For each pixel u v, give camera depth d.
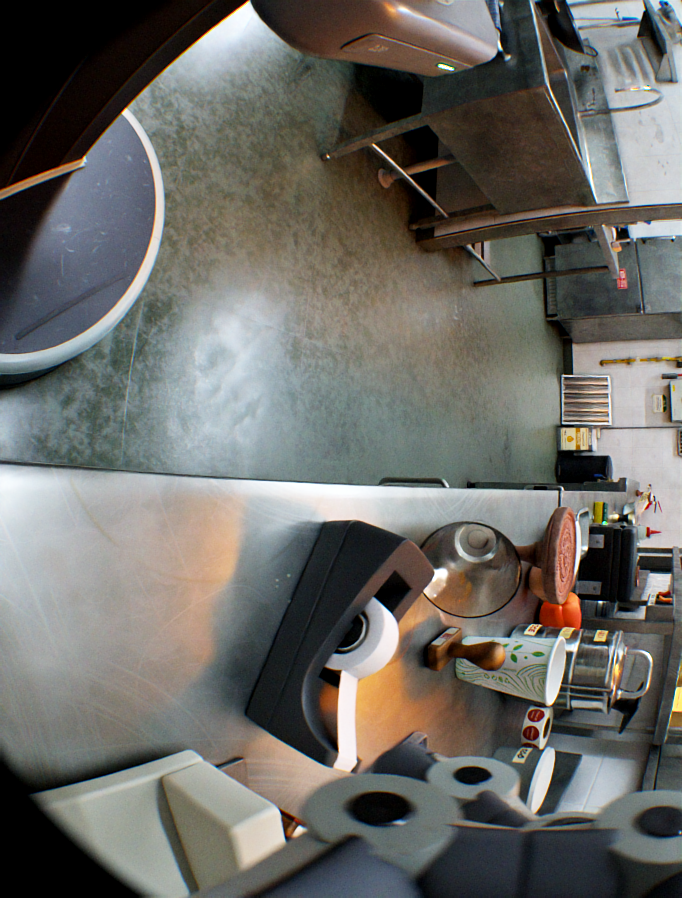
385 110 1.851
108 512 0.178
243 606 0.250
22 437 0.693
